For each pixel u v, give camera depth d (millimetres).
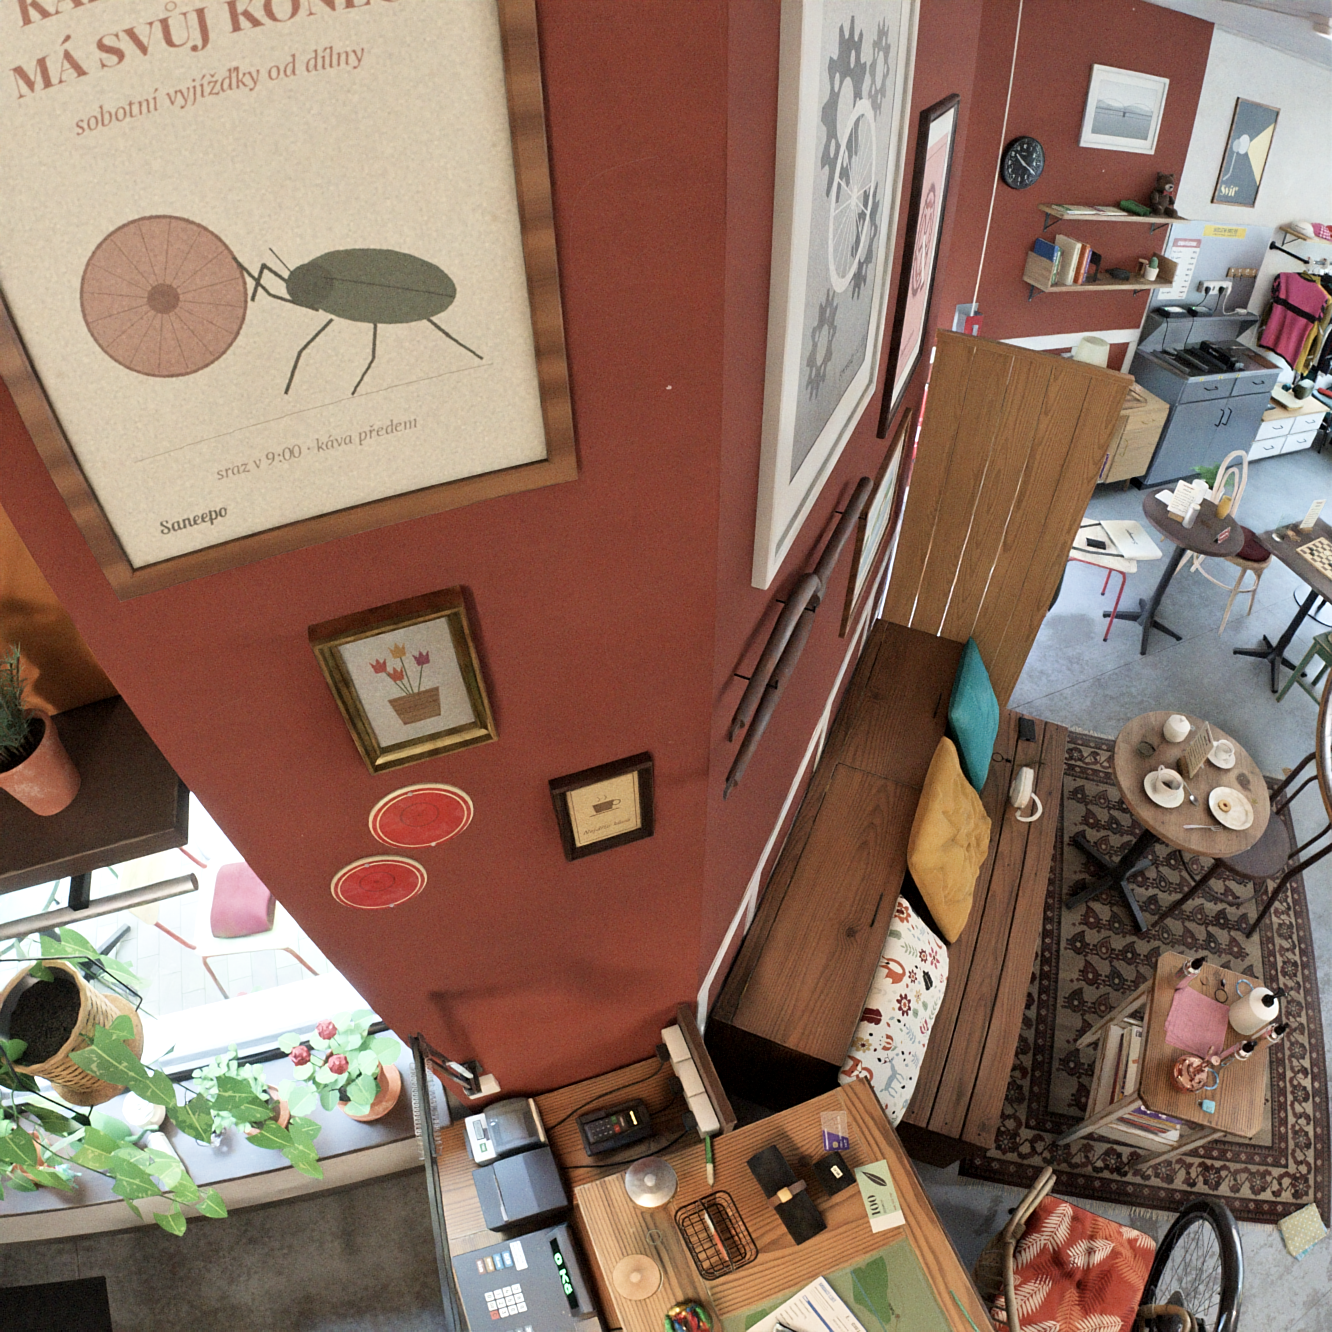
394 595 676
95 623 577
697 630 842
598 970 1367
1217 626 3863
